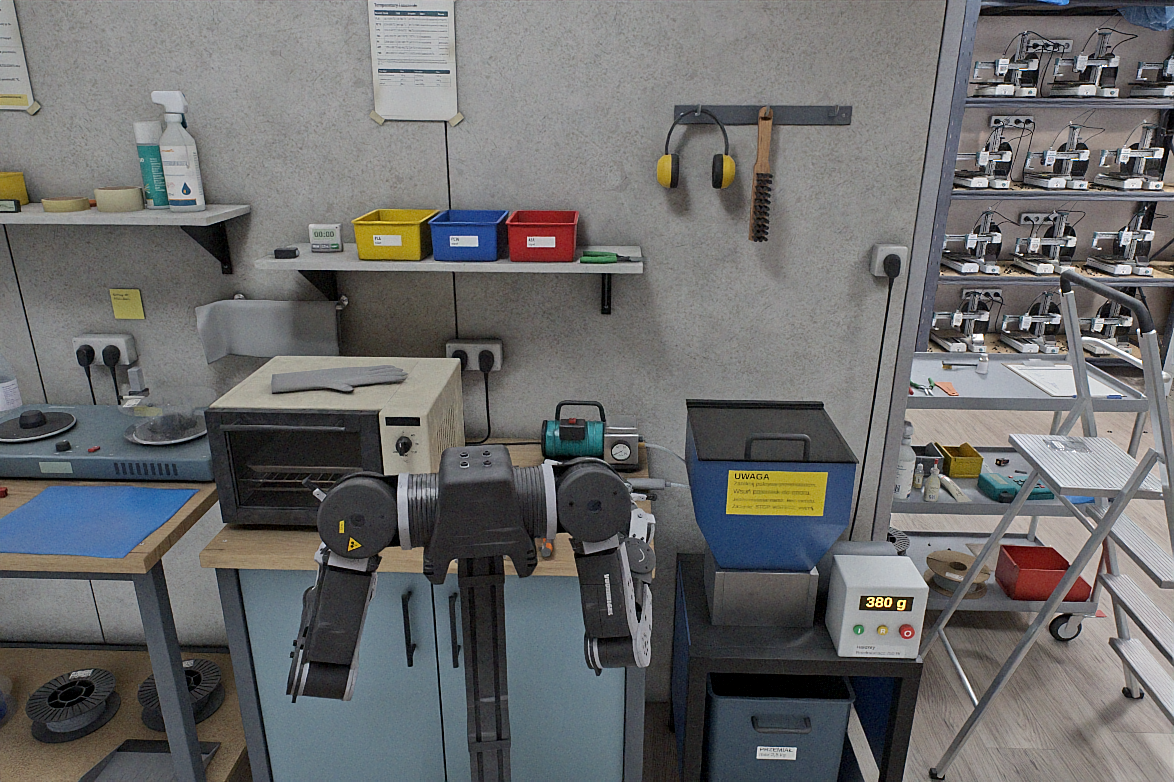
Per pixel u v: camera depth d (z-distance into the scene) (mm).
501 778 1230
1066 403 2354
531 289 1981
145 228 1962
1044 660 2578
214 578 2300
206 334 1949
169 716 1624
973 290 5659
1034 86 4909
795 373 2030
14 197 1869
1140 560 1956
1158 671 2209
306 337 1965
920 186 1871
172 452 1753
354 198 1920
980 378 2583
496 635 1141
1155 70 5177
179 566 2291
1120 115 5276
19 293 2031
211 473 1736
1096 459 1982
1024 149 5368
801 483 1642
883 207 1884
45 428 1835
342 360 1859
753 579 1795
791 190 1878
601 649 1119
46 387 2116
